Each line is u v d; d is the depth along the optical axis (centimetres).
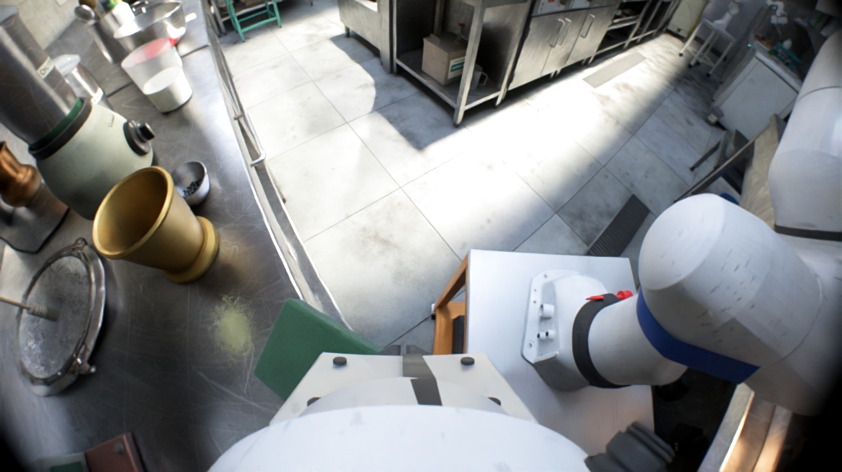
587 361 28.2
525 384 37.8
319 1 296.8
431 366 10.0
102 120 30.5
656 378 19.2
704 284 12.3
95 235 21.0
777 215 14.4
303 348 16.4
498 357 40.5
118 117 34.6
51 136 23.4
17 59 15.8
